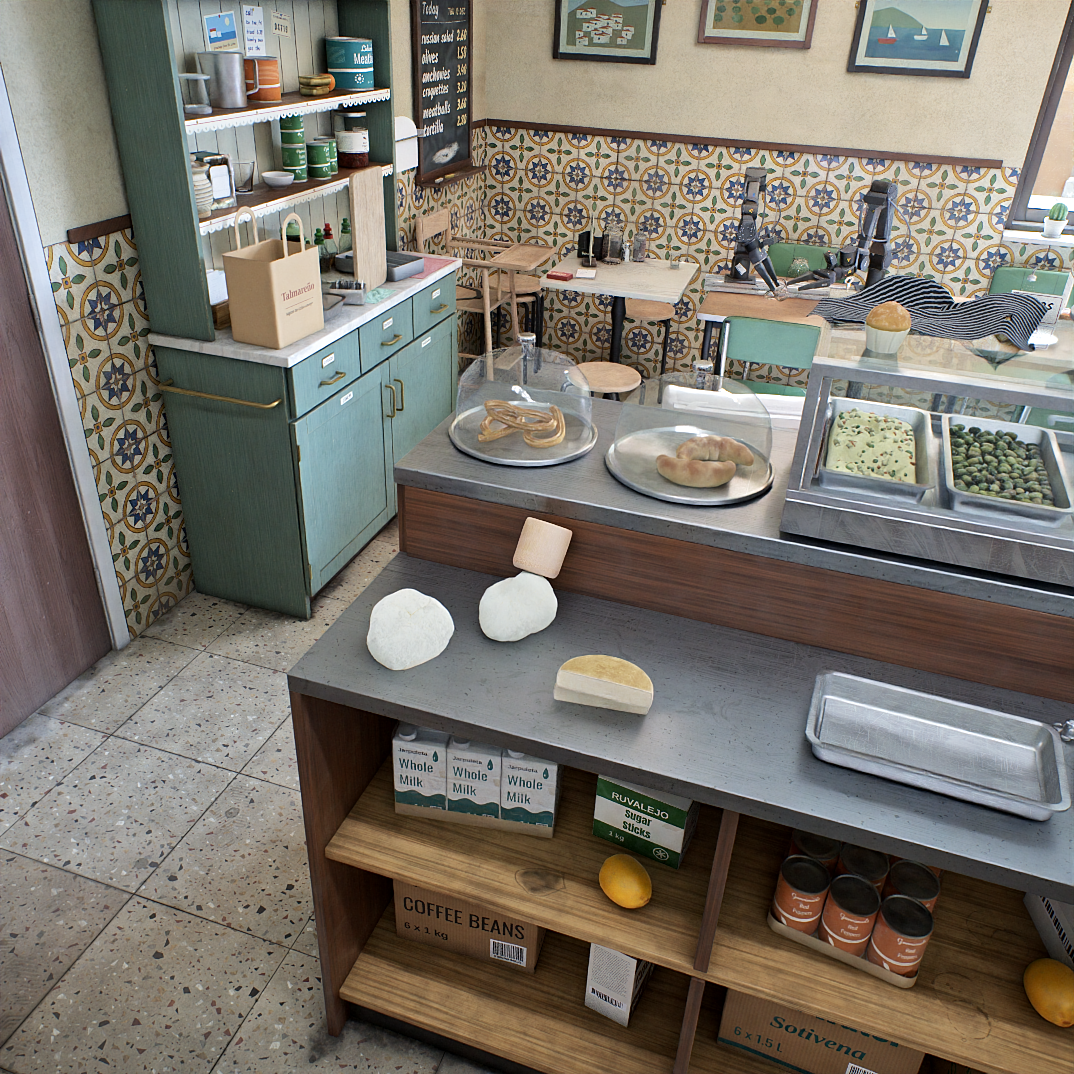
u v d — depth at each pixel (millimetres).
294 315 2645
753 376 4893
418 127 3993
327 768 1553
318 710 1478
